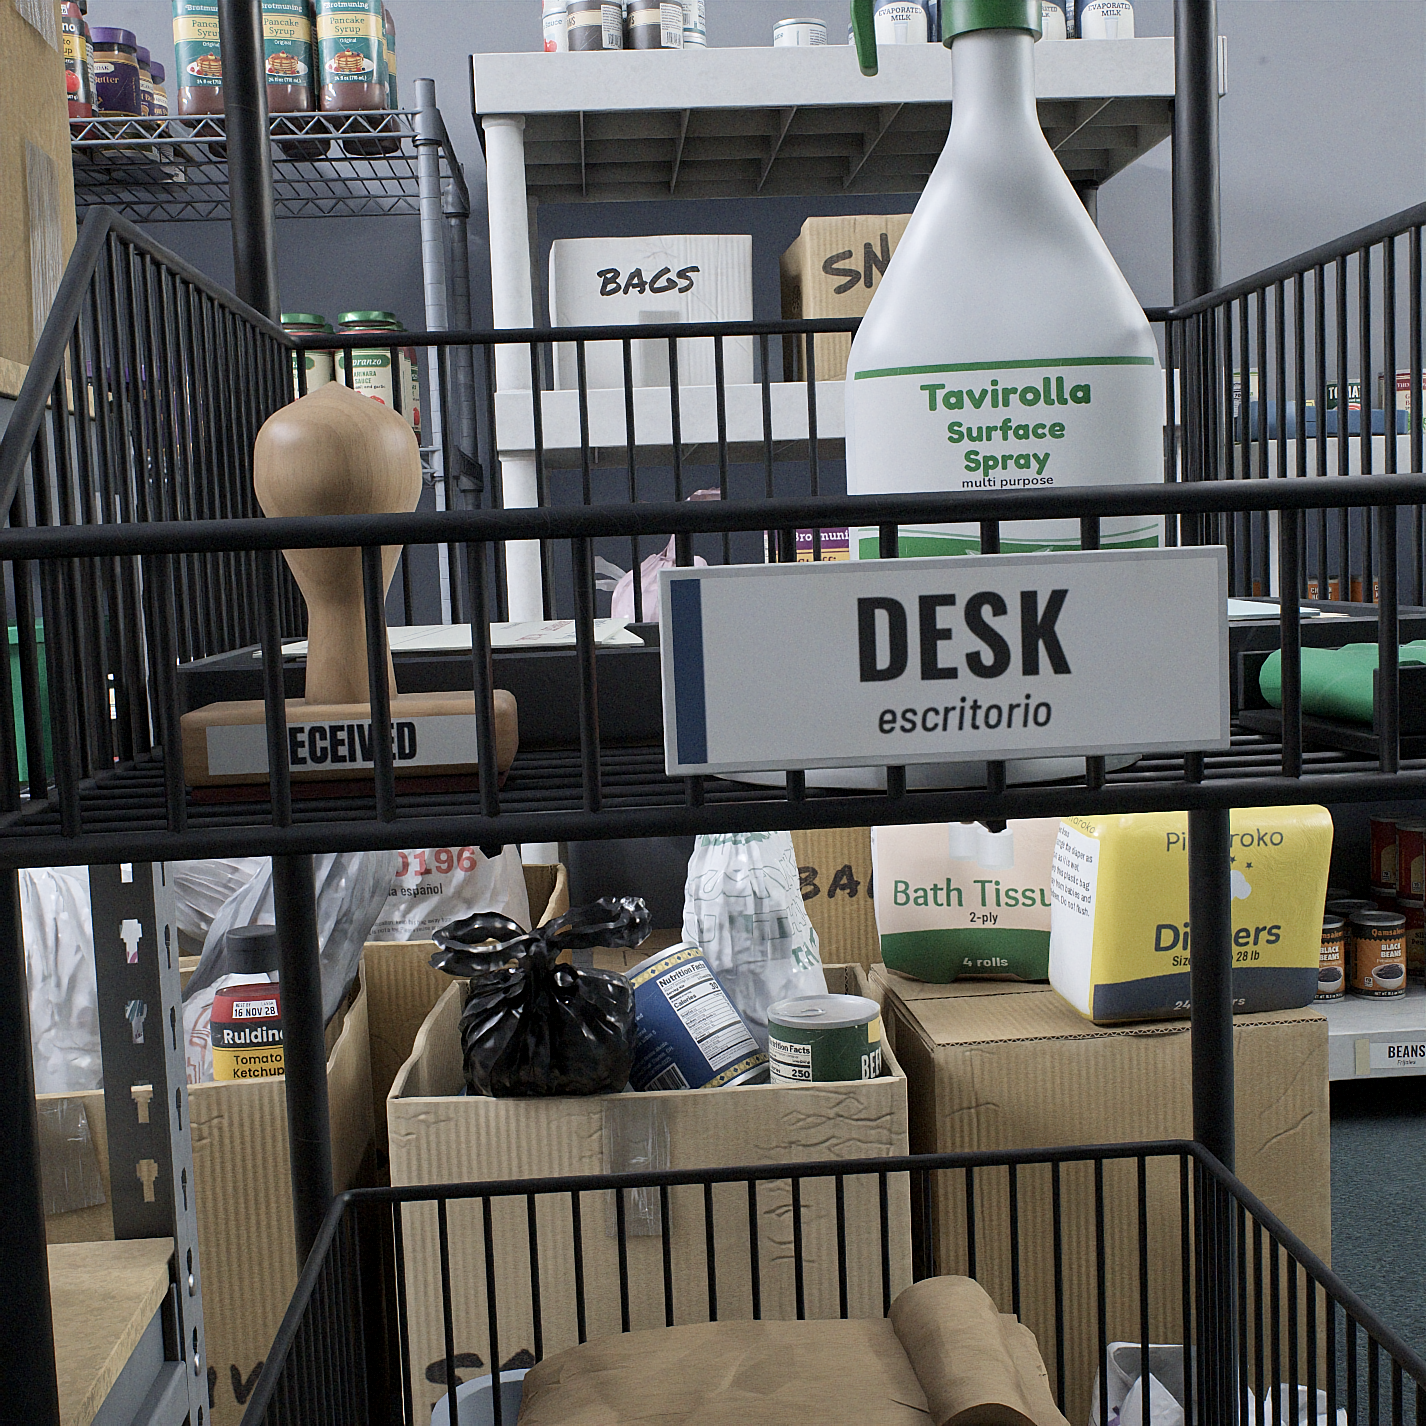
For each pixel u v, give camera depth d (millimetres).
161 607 301
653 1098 1347
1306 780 315
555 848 2284
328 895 1533
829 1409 622
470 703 348
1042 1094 1548
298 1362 606
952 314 607
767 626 303
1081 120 2402
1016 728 307
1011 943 1713
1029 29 611
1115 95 2221
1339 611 508
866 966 1878
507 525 302
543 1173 1353
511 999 1322
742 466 2828
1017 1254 727
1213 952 727
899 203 2808
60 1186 1339
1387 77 2839
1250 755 370
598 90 2181
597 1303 1362
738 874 1525
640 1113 1348
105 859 303
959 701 306
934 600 304
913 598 304
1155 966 1545
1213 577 307
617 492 2819
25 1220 355
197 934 1769
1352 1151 2420
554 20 2251
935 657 305
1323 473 568
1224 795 314
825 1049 1375
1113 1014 1549
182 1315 848
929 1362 643
